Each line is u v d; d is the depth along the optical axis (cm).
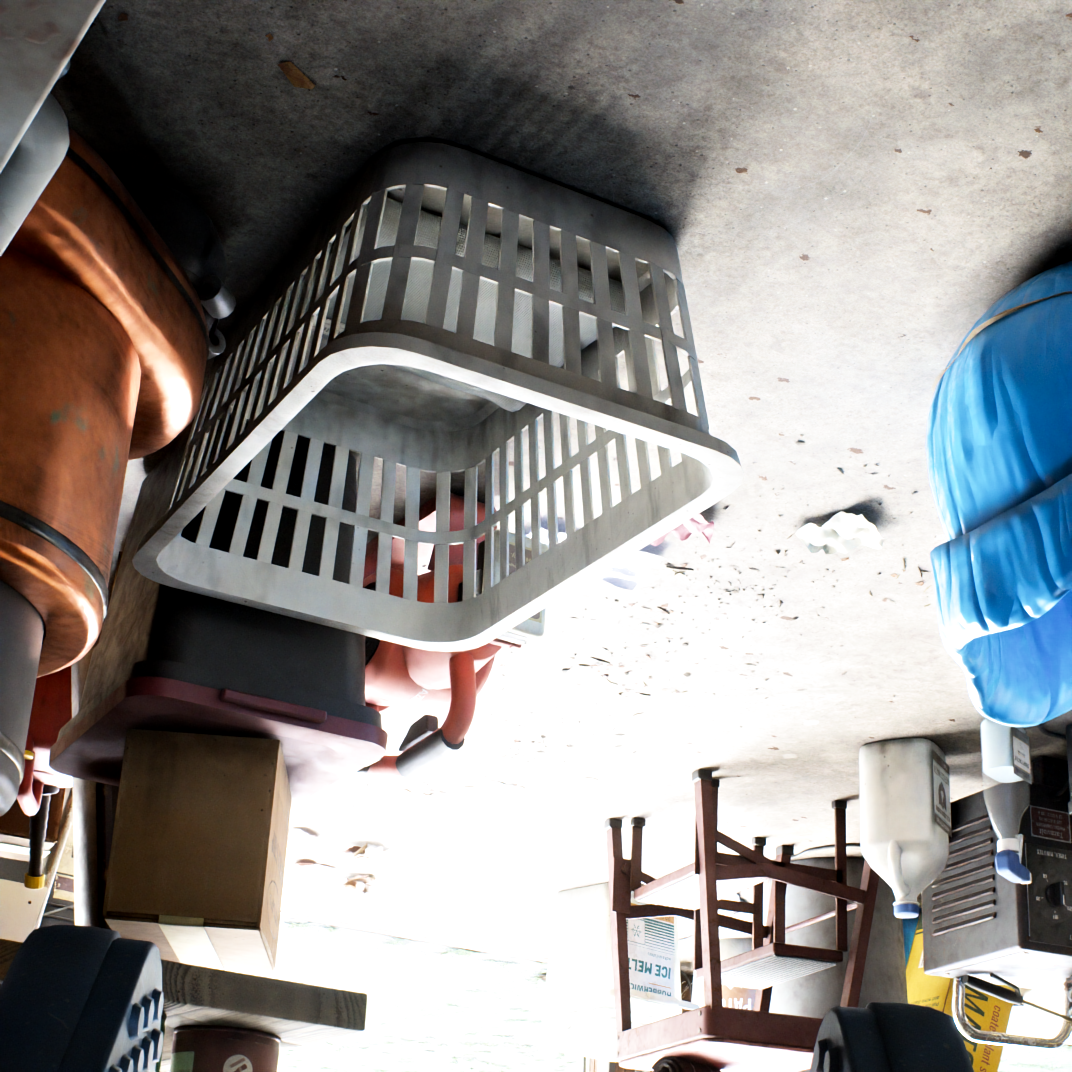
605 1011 393.9
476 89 155.5
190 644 194.5
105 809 220.8
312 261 170.3
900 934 380.4
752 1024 314.3
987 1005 388.3
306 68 153.7
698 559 243.7
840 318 186.7
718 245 175.6
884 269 178.0
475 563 205.2
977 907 306.9
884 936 375.0
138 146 164.8
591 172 165.8
